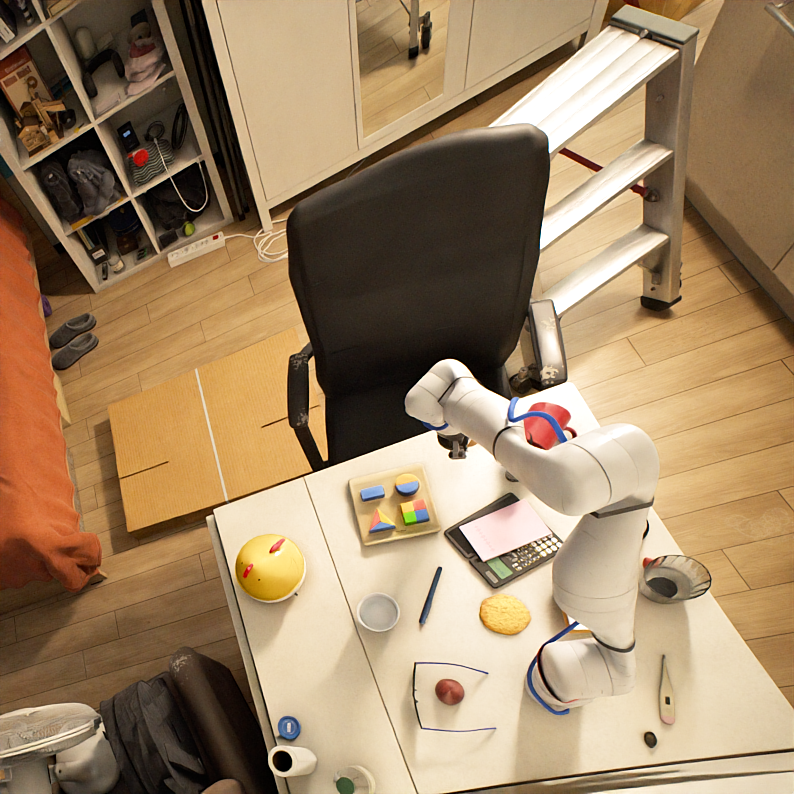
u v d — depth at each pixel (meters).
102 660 2.529
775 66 1.724
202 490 2.475
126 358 3.002
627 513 0.806
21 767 1.582
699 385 2.011
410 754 1.340
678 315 2.098
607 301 2.196
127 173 2.830
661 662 1.232
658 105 1.712
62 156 2.766
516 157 1.293
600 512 0.838
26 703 2.611
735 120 1.870
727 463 1.919
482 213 1.408
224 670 2.077
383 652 1.424
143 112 2.875
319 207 1.434
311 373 2.563
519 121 1.706
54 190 2.728
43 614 2.720
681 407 2.009
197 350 2.841
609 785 1.340
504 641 1.339
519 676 1.309
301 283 1.622
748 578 1.816
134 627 2.518
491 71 2.476
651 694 1.223
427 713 1.351
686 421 1.991
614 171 1.790
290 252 1.545
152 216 3.181
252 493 2.395
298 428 1.762
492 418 0.894
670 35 1.599
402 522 1.490
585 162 1.979
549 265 2.315
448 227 1.445
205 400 2.608
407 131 2.607
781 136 1.757
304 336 2.634
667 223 1.889
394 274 1.560
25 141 2.535
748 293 2.046
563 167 2.417
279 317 2.716
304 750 1.334
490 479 1.454
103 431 2.915
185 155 2.712
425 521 1.470
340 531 1.553
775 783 0.997
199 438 2.560
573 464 0.756
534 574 1.357
